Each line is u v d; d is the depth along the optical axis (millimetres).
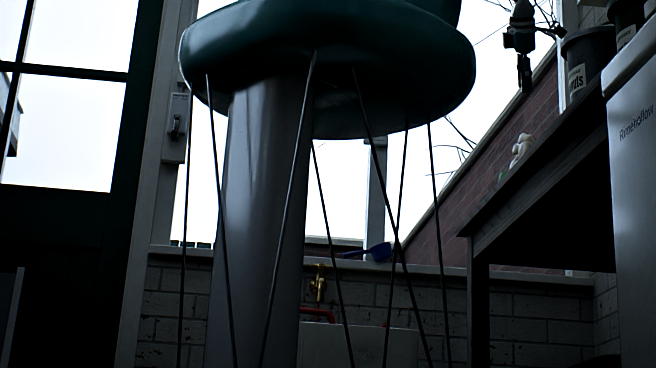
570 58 2195
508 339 3376
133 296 3273
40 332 3249
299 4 1759
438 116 2017
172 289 3298
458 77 1890
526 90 2530
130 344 3213
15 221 3368
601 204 2572
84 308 3296
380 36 1764
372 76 1831
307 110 1824
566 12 3921
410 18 1793
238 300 1674
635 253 1564
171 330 3247
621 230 1628
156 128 3507
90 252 3369
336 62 1788
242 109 1837
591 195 2507
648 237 1521
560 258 2881
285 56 1770
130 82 3614
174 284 3305
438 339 3346
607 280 3347
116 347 3223
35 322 3259
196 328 3259
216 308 1705
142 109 3580
